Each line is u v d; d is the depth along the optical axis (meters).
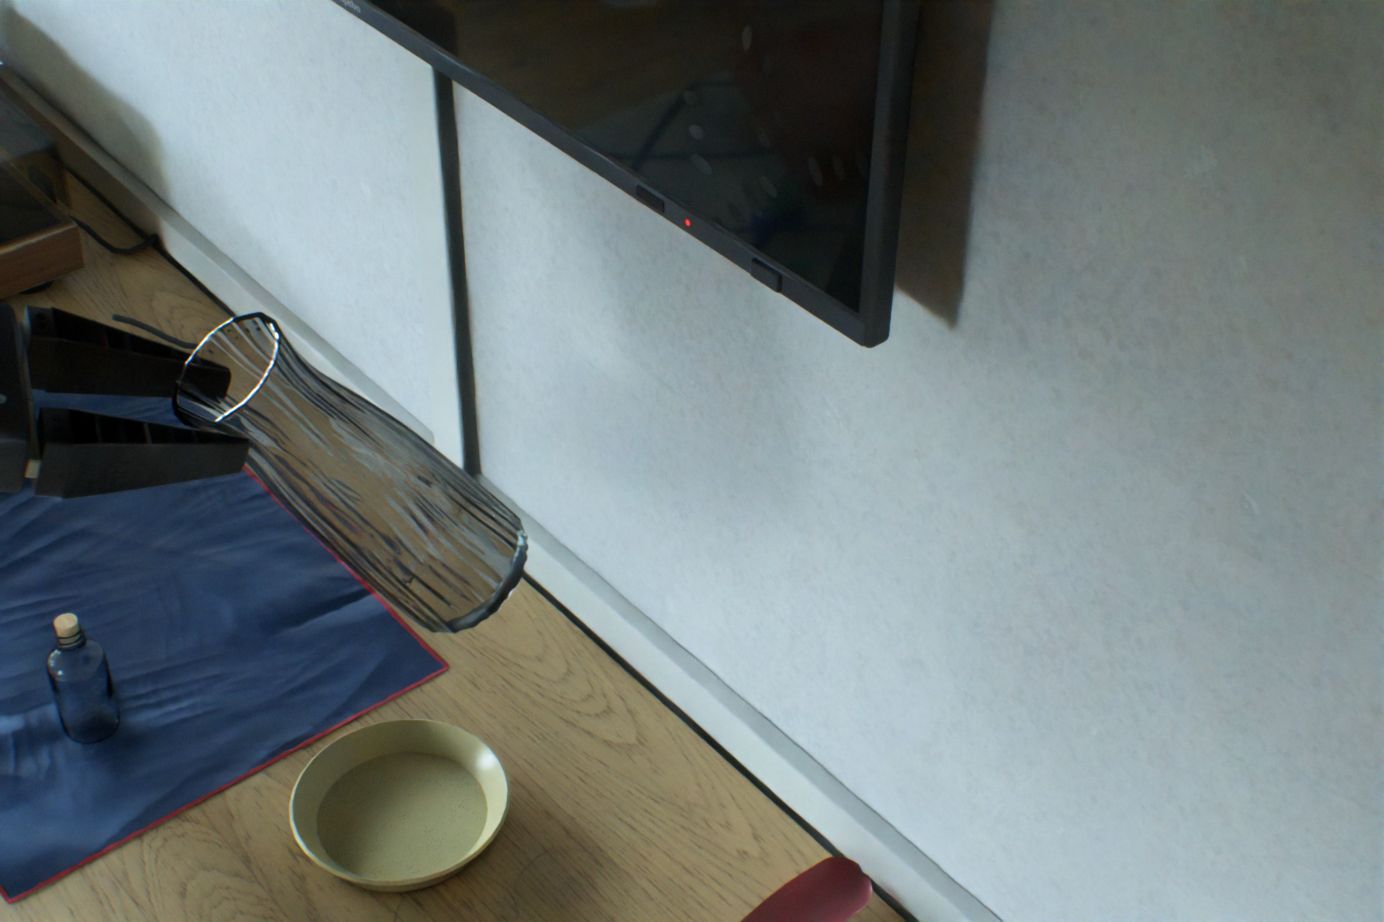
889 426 1.072
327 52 1.438
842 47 0.881
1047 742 1.072
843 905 1.227
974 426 1.014
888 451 1.082
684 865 1.262
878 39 0.860
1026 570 1.027
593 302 1.274
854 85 0.885
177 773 1.320
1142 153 0.848
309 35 1.450
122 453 0.879
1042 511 0.998
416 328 1.505
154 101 1.752
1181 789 0.998
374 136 1.431
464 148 1.330
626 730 1.357
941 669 1.125
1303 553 0.866
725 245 1.016
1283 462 0.854
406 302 1.501
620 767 1.329
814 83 0.907
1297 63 0.766
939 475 1.054
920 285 1.003
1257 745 0.940
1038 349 0.951
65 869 1.253
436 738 1.328
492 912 1.231
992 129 0.916
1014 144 0.908
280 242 1.651
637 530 1.351
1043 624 1.034
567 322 1.313
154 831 1.280
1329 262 0.792
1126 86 0.840
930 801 1.191
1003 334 0.967
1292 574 0.877
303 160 1.548
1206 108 0.810
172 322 1.747
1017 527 1.019
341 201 1.522
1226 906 1.006
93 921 1.222
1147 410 0.908
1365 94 0.747
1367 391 0.802
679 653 1.358
